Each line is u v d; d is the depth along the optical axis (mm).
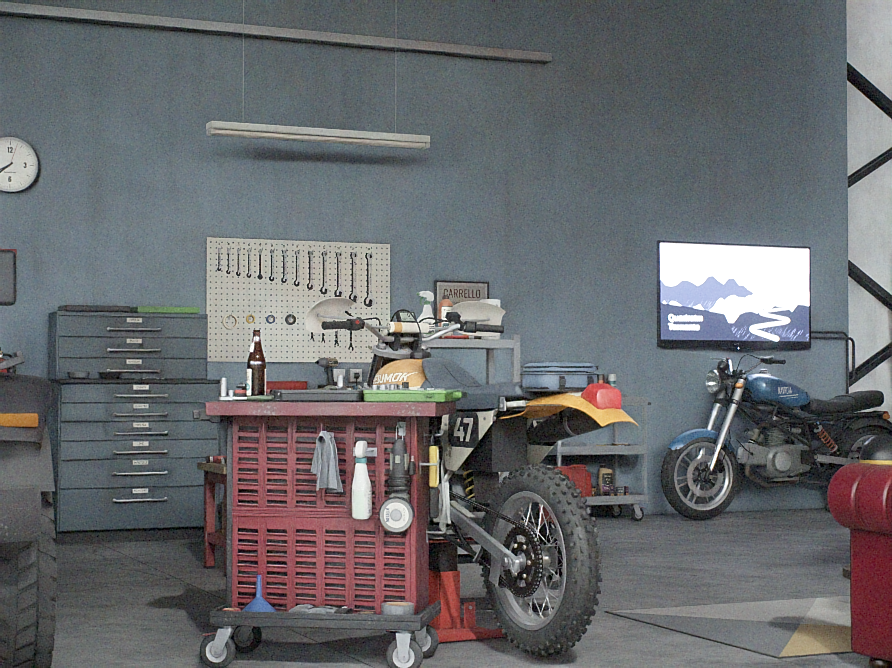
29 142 10146
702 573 8266
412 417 5537
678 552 9281
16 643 4504
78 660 5671
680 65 12113
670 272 11917
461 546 5805
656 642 6078
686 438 11361
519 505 5736
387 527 5440
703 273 12033
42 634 4535
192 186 10564
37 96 10174
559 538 5648
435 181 11270
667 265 11908
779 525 11033
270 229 10772
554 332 11615
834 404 11786
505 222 11482
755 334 12205
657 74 12029
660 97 12034
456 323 6617
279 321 10762
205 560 8462
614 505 11619
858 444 13047
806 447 11732
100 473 9758
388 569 5539
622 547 9557
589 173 11770
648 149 11979
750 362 12290
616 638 6171
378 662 5638
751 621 6579
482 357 11378
